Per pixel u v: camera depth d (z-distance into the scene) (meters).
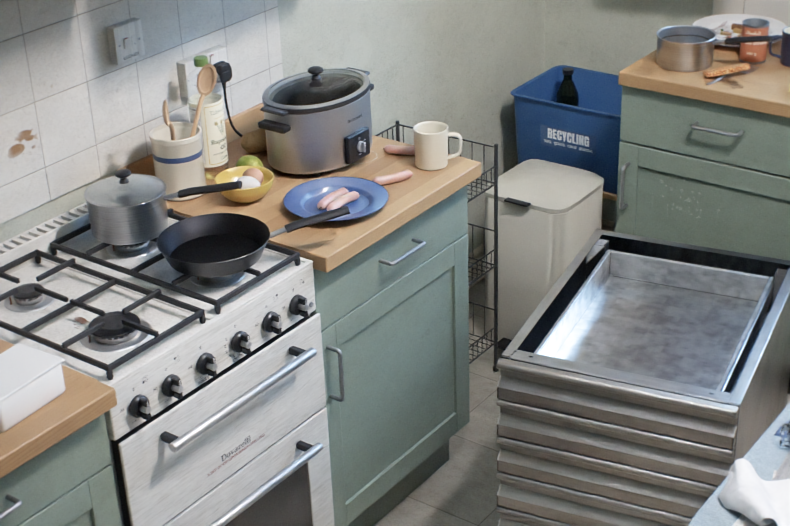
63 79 2.974
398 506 3.597
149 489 2.627
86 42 3.000
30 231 2.962
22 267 2.919
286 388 2.908
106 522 2.581
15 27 2.834
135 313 2.725
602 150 4.268
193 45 3.274
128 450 2.549
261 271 2.865
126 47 3.065
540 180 4.089
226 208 3.107
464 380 3.581
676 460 2.974
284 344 2.862
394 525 3.528
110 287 2.827
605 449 3.034
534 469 3.145
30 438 2.315
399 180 3.193
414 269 3.246
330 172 3.266
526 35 4.551
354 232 2.973
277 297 2.822
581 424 3.031
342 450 3.187
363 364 3.181
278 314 2.792
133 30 3.076
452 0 4.140
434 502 3.607
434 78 4.168
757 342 3.084
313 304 2.931
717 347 3.236
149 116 3.215
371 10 3.823
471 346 4.007
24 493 2.387
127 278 2.859
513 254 4.116
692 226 3.904
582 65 4.607
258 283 2.818
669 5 4.327
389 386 3.300
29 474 2.385
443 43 4.159
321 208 3.056
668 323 3.344
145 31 3.135
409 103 4.093
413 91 4.094
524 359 3.056
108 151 3.136
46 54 2.919
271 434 2.906
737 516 2.110
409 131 4.131
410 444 3.453
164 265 2.906
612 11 4.457
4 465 2.277
